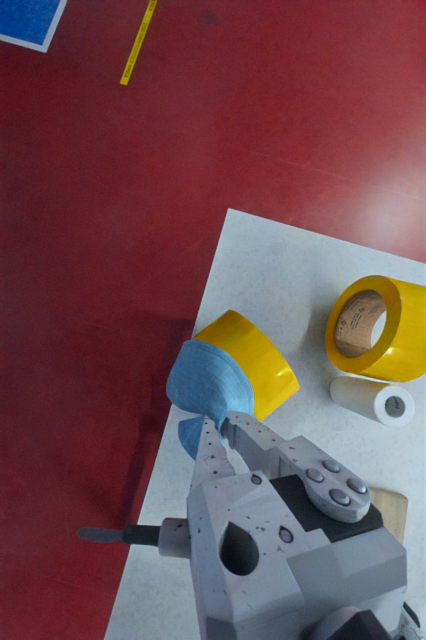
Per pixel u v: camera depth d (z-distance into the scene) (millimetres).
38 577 1074
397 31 1420
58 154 1283
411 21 1430
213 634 57
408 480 293
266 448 114
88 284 1216
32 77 1326
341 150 1330
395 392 229
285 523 73
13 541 1086
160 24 1382
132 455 1137
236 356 192
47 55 1342
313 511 81
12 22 1353
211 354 192
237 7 1407
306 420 297
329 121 1347
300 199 1294
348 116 1353
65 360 1174
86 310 1202
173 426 292
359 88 1373
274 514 76
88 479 1121
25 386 1157
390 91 1377
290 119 1341
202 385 172
